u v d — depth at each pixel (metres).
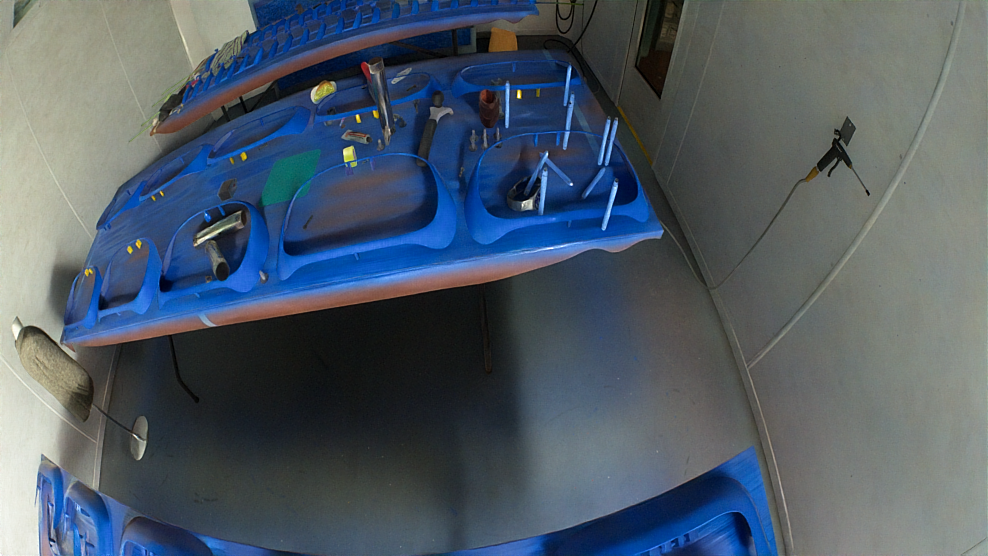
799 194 0.895
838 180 0.694
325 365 1.379
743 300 1.296
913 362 0.398
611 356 1.397
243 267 0.643
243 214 0.748
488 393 1.331
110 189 1.259
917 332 0.387
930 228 0.321
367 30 1.343
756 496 0.432
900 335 0.461
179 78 1.965
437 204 0.703
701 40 1.277
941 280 0.286
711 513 0.399
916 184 0.359
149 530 0.338
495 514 1.108
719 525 0.421
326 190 0.797
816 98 0.718
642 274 1.598
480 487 1.155
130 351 1.337
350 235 0.720
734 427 1.203
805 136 0.812
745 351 1.294
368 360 1.395
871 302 0.591
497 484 1.161
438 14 1.385
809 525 0.788
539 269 1.615
